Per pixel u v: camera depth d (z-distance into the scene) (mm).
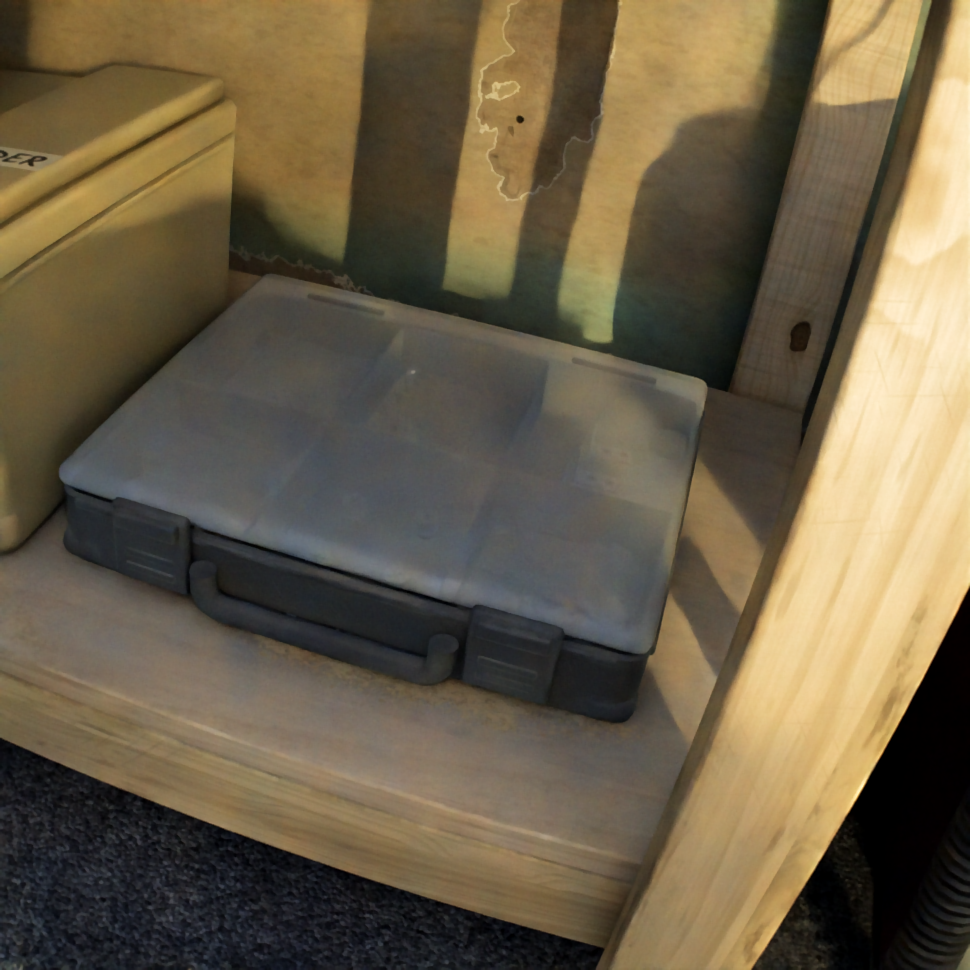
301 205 956
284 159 935
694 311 916
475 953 653
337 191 940
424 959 644
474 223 925
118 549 572
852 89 716
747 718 374
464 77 855
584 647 536
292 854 695
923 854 558
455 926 668
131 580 596
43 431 592
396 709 550
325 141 916
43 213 531
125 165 599
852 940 688
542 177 887
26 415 570
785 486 770
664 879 433
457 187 910
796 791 388
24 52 933
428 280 965
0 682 551
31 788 697
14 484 575
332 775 512
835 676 355
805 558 333
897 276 278
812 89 726
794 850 405
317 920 656
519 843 504
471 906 543
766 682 363
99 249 598
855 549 327
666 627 630
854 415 303
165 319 709
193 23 882
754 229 863
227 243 771
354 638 560
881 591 332
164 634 567
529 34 822
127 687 532
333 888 678
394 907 673
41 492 607
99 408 652
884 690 352
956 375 288
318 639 559
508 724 552
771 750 380
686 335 930
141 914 635
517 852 510
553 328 960
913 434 301
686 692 588
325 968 628
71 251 568
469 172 900
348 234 960
